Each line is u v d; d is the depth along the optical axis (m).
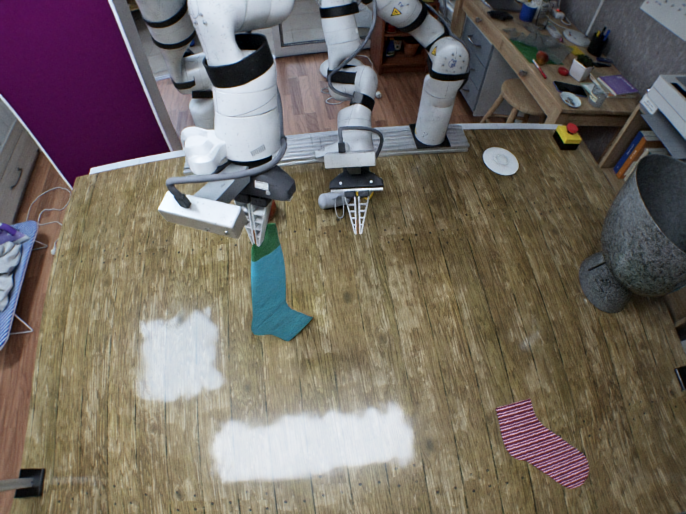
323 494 0.708
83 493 0.673
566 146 1.155
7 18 0.934
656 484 0.679
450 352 0.853
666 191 0.753
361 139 0.762
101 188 1.079
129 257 0.963
